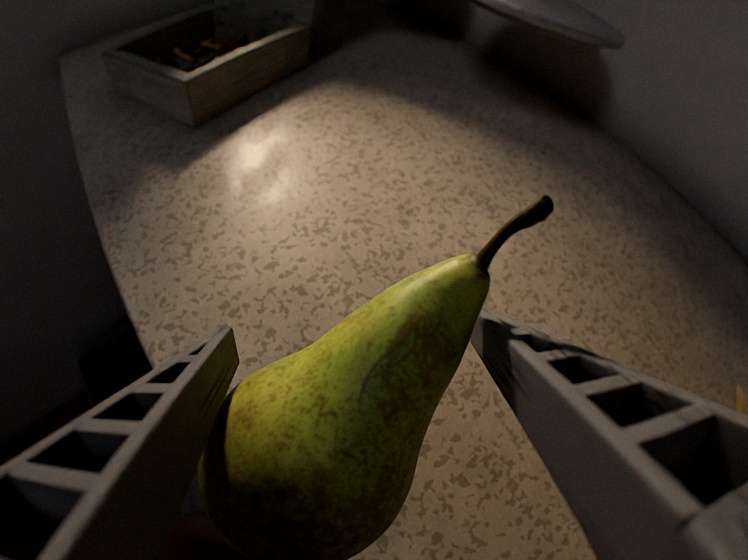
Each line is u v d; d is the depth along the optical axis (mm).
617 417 54
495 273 211
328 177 235
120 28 358
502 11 204
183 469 55
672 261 246
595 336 197
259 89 283
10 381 582
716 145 253
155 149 233
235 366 92
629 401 53
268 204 216
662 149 302
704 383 188
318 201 223
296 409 74
